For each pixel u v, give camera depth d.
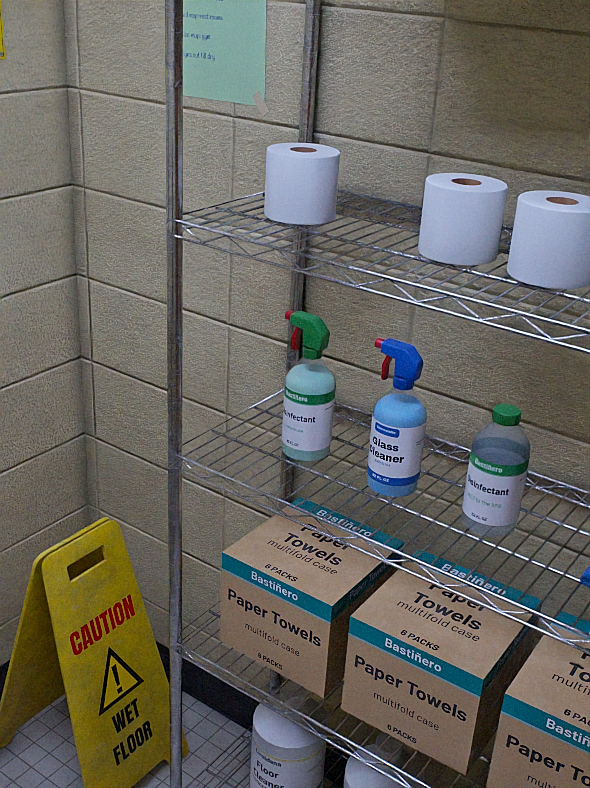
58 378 2.162
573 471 1.538
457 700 1.448
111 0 1.791
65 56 1.909
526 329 1.504
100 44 1.844
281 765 1.830
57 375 2.156
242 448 1.981
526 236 1.185
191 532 2.172
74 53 1.894
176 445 1.558
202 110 1.748
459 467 1.669
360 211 1.489
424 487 1.730
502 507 1.364
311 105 1.581
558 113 1.362
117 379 2.149
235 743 2.238
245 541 1.694
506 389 1.562
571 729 1.334
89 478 2.340
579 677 1.419
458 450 1.658
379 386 1.715
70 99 1.943
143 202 1.916
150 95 1.811
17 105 1.849
